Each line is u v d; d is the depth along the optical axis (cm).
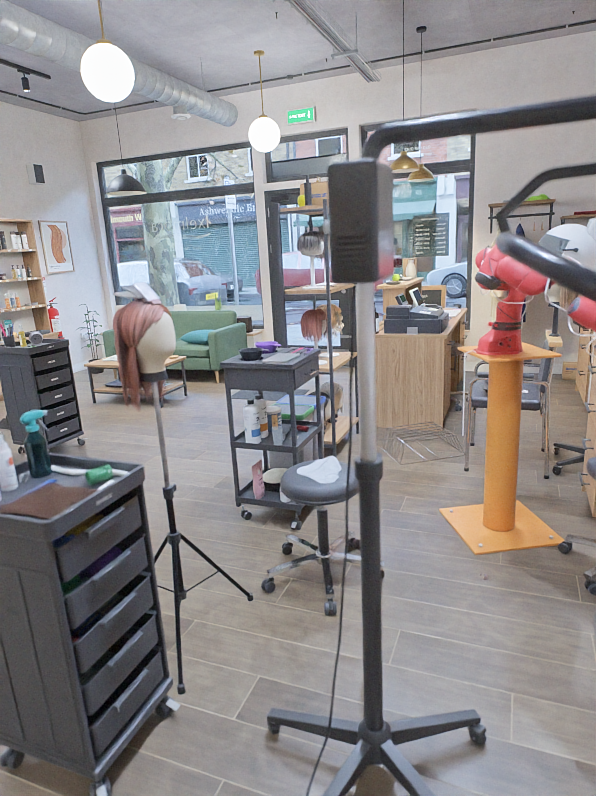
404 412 430.5
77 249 722.1
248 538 282.0
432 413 422.4
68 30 349.3
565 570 240.4
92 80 312.4
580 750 156.4
